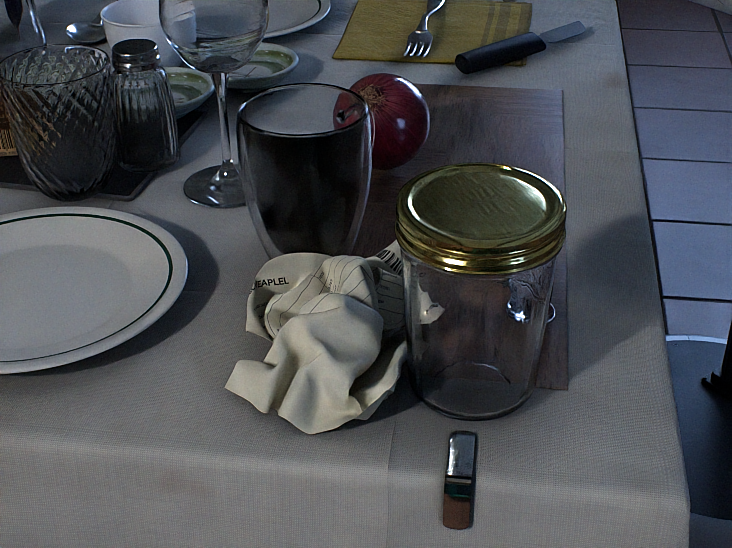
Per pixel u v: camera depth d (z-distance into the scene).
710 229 2.280
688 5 3.491
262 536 0.608
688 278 2.120
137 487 0.607
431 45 1.108
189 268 0.753
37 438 0.605
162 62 1.026
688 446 1.409
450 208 0.561
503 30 1.143
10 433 0.608
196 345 0.676
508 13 1.188
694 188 2.436
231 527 0.610
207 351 0.671
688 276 2.126
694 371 1.543
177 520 0.616
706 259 2.179
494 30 1.143
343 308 0.610
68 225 0.780
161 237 0.755
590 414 0.616
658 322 0.693
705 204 2.373
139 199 0.839
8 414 0.622
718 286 2.095
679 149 2.606
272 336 0.656
